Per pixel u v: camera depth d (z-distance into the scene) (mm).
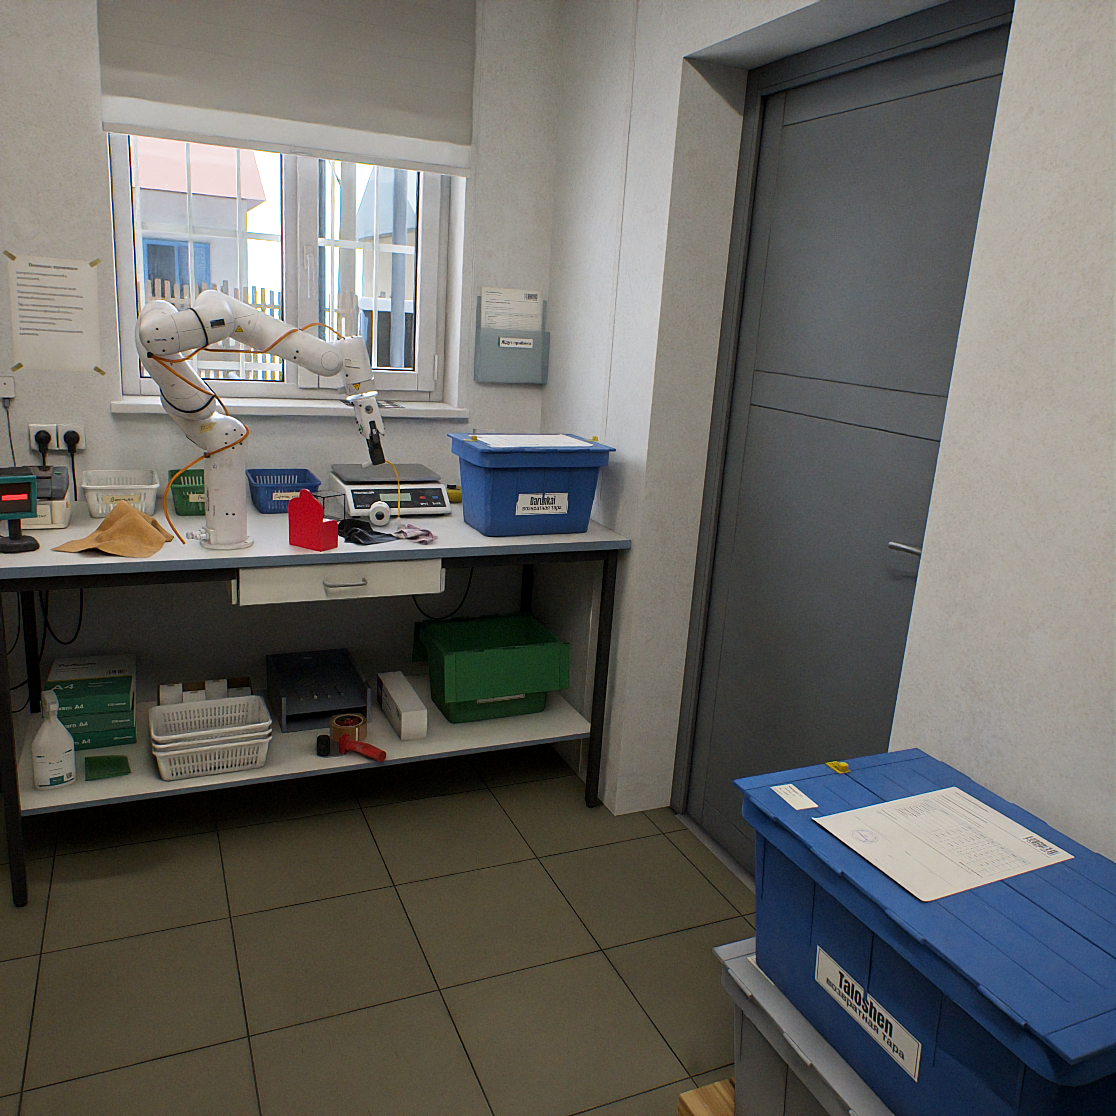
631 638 2650
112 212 2683
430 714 2835
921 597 1644
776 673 2375
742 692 2516
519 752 3149
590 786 2802
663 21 2341
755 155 2336
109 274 2546
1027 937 1122
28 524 2286
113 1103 1701
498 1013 1980
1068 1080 964
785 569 2322
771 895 1434
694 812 2766
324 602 3032
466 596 3233
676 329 2453
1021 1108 1029
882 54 1925
